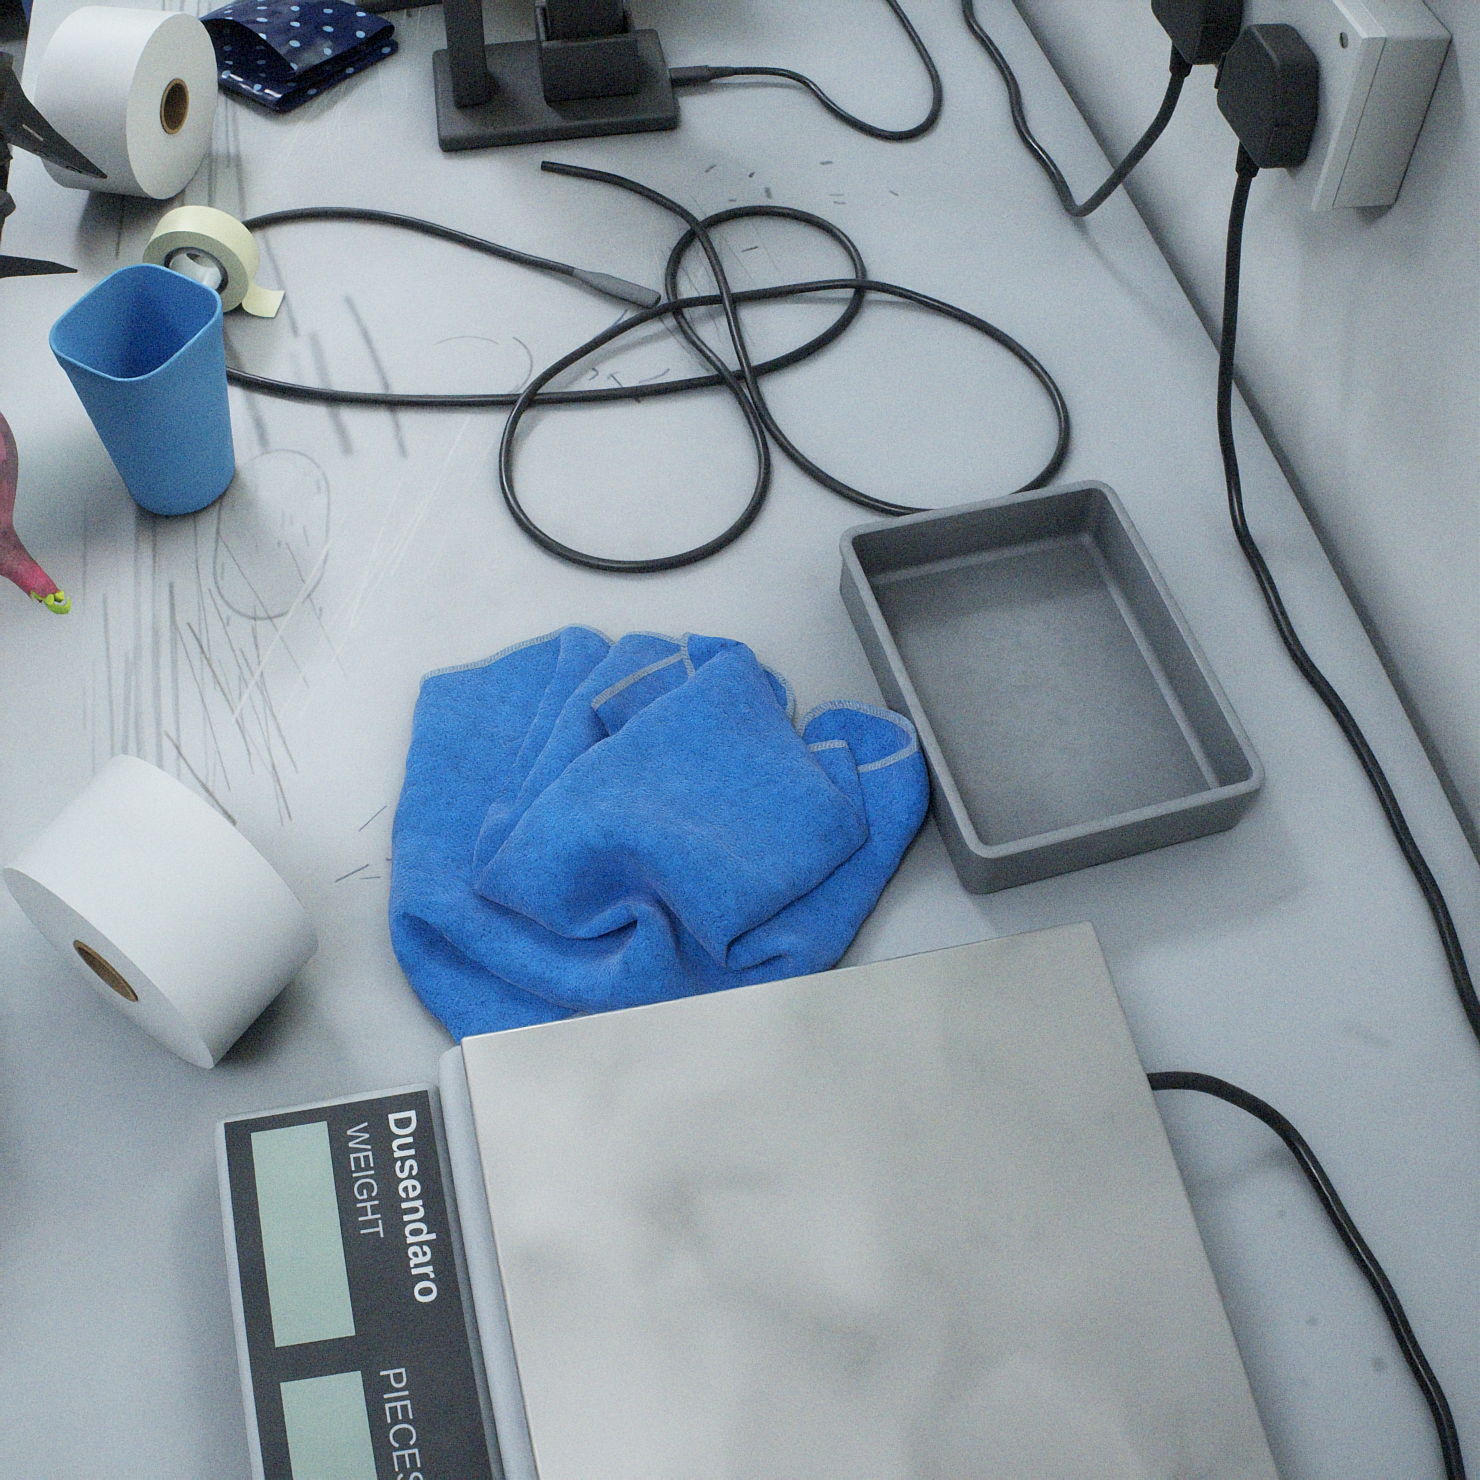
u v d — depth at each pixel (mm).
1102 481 790
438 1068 561
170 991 549
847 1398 489
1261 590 757
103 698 709
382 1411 518
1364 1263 582
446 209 888
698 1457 478
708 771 659
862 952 654
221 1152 565
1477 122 601
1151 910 667
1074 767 699
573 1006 626
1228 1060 632
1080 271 873
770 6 1004
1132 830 658
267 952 576
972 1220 520
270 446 790
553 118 914
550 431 798
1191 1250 515
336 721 706
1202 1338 500
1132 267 876
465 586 746
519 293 851
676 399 812
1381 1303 576
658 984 620
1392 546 731
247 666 720
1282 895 671
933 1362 495
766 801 654
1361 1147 612
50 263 762
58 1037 623
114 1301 568
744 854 636
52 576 745
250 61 948
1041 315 852
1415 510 706
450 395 802
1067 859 662
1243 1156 610
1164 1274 511
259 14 931
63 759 692
